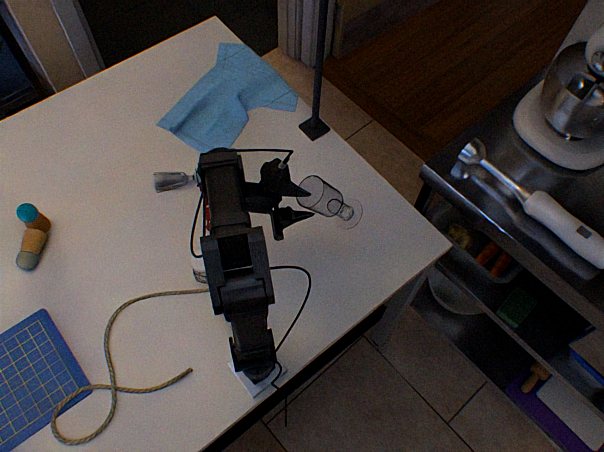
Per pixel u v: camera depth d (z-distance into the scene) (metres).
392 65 2.600
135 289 1.131
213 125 1.340
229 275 0.713
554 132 1.211
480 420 1.789
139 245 1.183
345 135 2.376
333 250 1.191
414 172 2.287
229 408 1.017
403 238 1.211
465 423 1.783
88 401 1.016
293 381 1.606
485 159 1.168
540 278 1.124
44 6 1.546
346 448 1.734
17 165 1.280
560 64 1.187
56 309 1.105
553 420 1.613
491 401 1.821
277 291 1.138
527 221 1.139
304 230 1.214
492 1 2.857
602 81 1.064
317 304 1.126
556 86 1.097
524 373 1.681
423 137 2.384
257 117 1.376
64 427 0.993
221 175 0.823
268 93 1.415
